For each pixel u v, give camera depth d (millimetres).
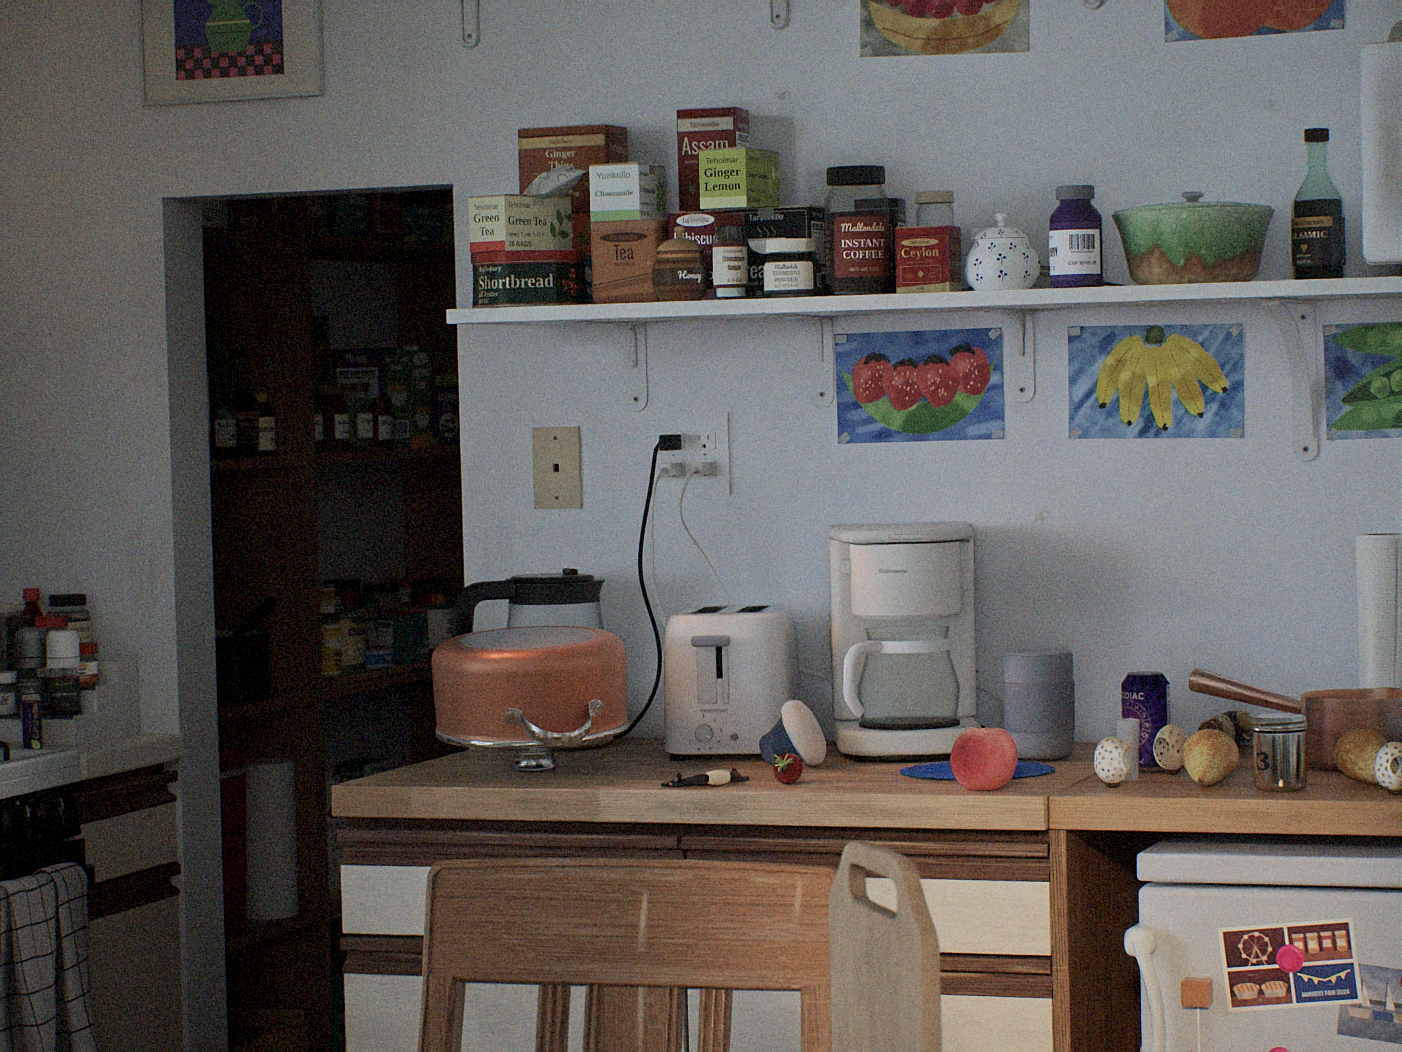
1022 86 4720
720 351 4885
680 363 4906
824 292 4659
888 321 4800
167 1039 5176
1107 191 4688
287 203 6367
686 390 4905
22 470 5273
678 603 4925
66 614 5187
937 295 4464
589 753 4756
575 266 4713
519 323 4805
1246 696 4462
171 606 5199
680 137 4784
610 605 4960
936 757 4537
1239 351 4635
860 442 4819
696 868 3022
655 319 4770
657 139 4902
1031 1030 4172
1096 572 4718
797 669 4750
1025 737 4502
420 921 4438
